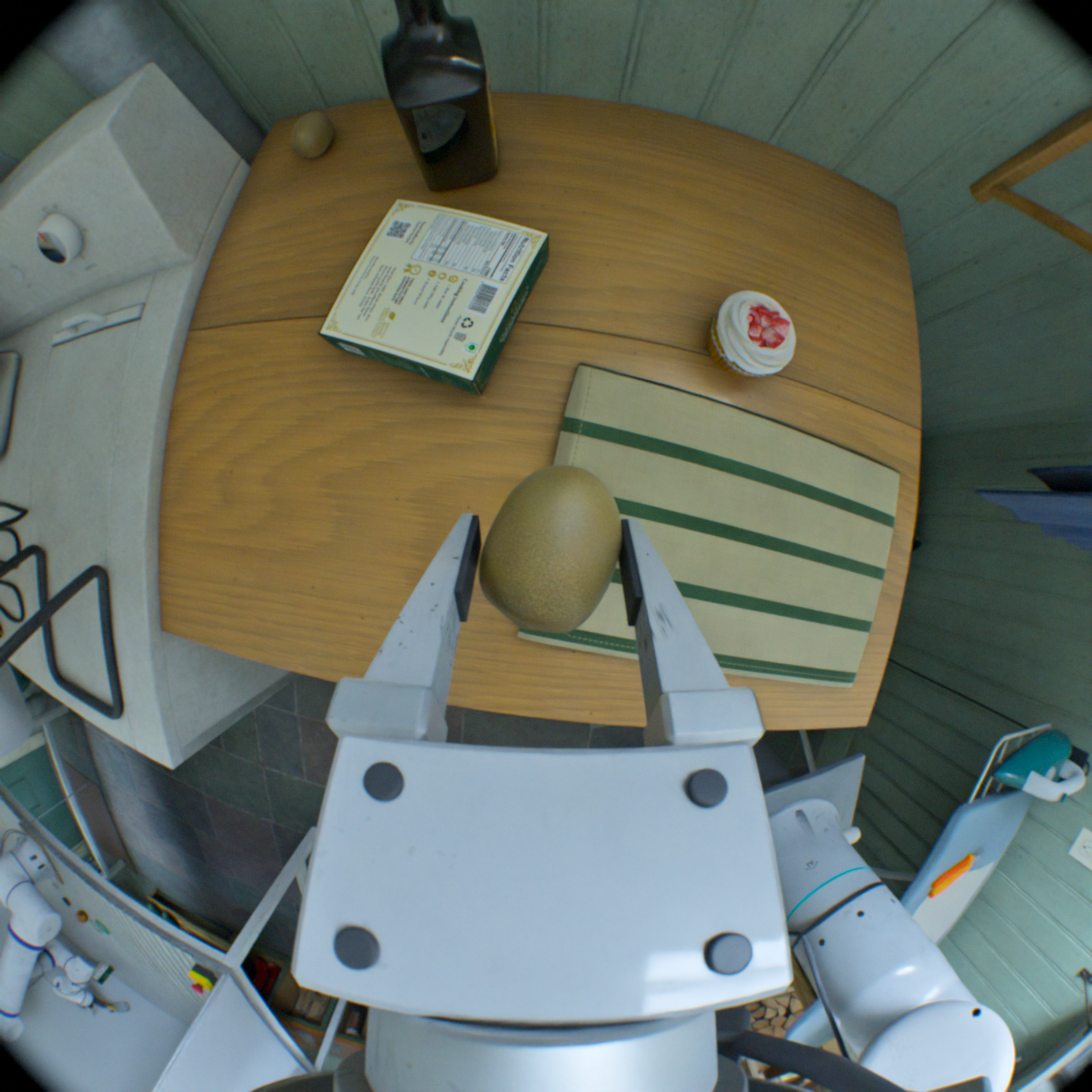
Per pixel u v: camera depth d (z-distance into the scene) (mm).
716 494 302
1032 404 502
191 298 264
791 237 281
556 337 291
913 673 962
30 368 242
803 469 301
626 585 116
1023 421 587
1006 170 127
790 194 274
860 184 271
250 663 479
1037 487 575
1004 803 404
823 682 320
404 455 299
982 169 152
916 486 311
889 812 890
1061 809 349
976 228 231
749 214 278
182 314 261
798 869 337
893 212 273
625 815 51
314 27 133
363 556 307
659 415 295
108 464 268
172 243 212
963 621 802
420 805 51
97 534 276
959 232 254
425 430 297
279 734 1269
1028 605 588
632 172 272
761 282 287
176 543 300
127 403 262
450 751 57
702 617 312
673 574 308
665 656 88
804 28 113
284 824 1320
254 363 285
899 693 1003
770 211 277
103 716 300
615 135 266
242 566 305
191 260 245
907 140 179
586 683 322
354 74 208
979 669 715
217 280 271
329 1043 935
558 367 294
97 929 561
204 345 279
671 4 130
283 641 313
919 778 822
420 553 308
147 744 304
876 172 242
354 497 302
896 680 1030
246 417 290
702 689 81
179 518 298
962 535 836
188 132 153
